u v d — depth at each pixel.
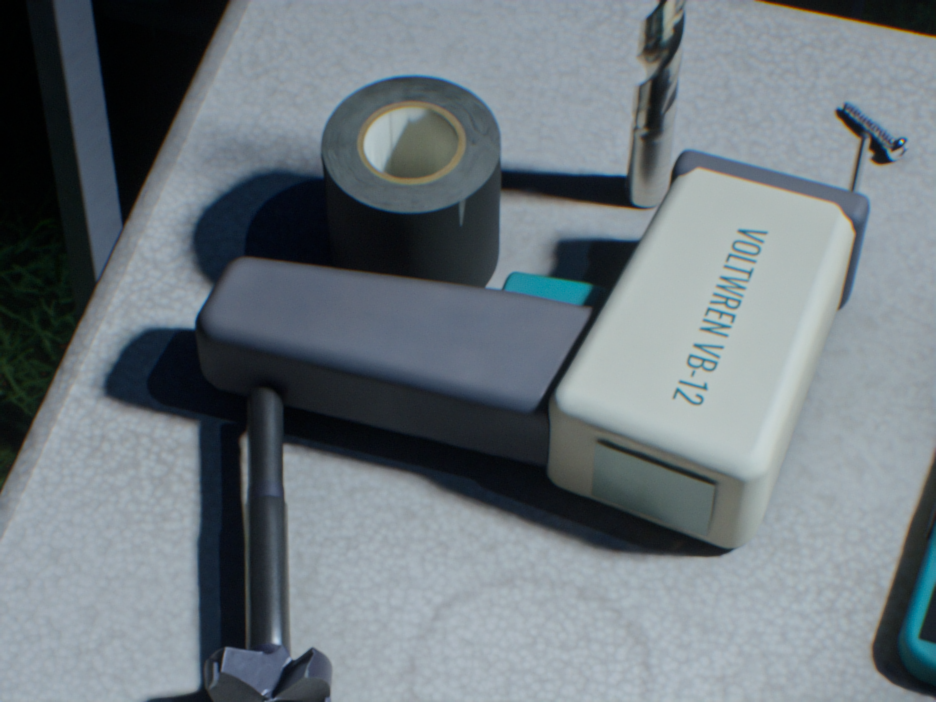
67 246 1.392
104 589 0.666
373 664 0.652
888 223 0.719
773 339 0.646
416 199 0.667
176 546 0.672
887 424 0.684
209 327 0.663
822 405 0.688
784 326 0.648
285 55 0.758
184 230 0.726
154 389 0.698
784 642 0.651
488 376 0.650
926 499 0.672
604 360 0.644
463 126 0.679
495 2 0.766
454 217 0.671
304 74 0.754
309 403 0.676
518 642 0.654
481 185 0.668
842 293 0.694
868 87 0.744
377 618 0.659
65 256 1.660
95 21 1.731
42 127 1.716
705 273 0.657
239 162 0.738
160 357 0.703
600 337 0.648
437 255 0.683
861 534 0.667
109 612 0.663
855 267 0.687
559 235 0.720
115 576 0.668
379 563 0.667
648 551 0.667
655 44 0.662
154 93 1.602
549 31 0.759
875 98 0.742
